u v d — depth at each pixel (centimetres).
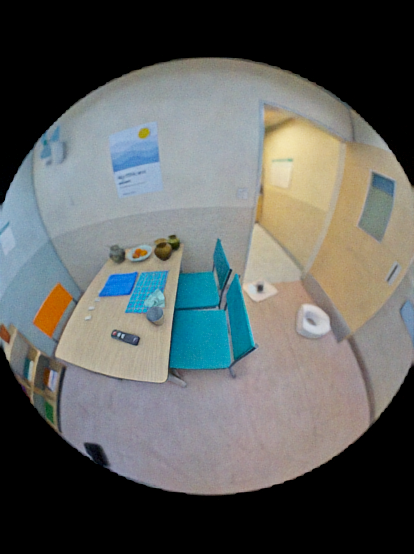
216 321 98.4
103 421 56.3
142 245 129.3
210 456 47.3
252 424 68.4
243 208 113.1
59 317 70.7
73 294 146.1
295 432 53.9
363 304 82.8
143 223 114.4
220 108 55.4
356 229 85.9
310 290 167.4
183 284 128.1
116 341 56.0
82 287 160.2
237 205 111.1
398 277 43.4
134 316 68.1
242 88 39.4
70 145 46.0
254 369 105.6
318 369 94.6
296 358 108.1
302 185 170.8
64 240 108.5
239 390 92.4
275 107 51.0
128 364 48.3
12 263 42.5
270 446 49.0
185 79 31.0
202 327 94.6
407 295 36.3
